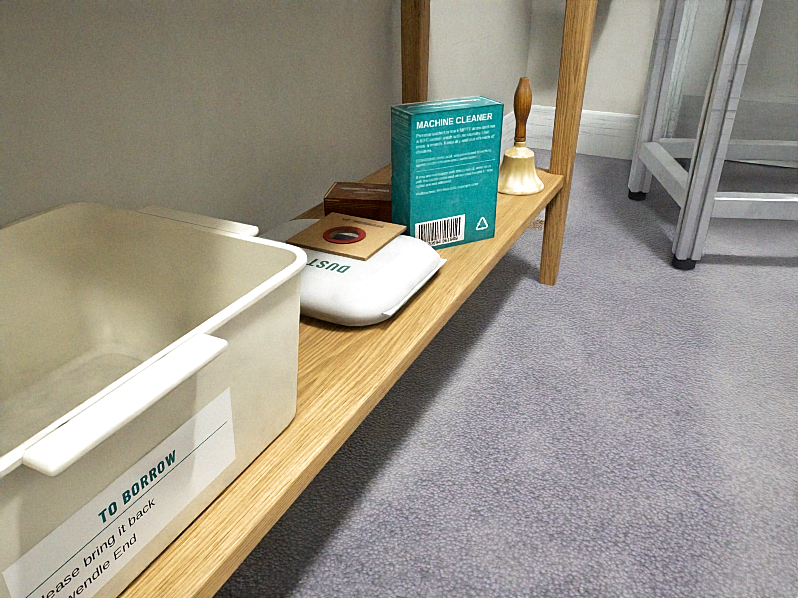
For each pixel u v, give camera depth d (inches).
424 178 28.49
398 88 45.38
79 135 23.63
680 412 32.23
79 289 21.58
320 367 21.97
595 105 70.45
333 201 32.40
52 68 22.15
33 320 20.28
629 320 40.20
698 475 28.38
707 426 31.29
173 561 15.02
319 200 39.22
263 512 16.35
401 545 25.06
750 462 29.10
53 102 22.44
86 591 13.02
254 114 32.13
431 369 35.54
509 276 45.60
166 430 13.93
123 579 14.03
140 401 11.75
